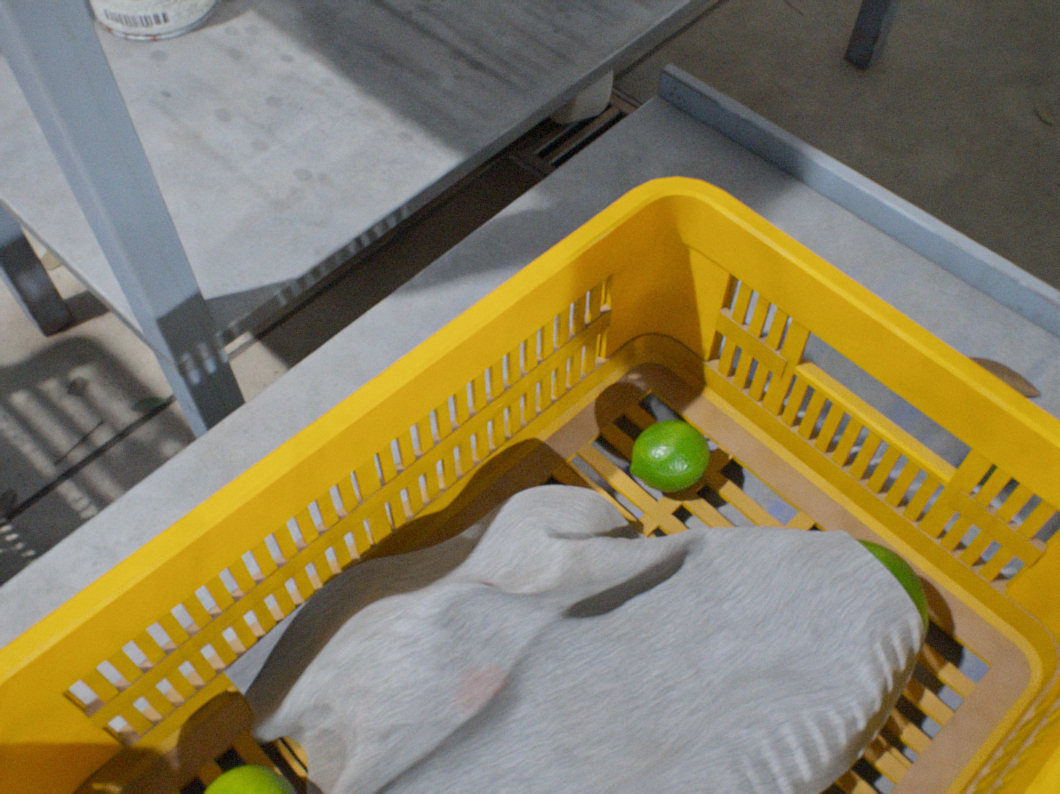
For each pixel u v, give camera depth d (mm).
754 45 1327
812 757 455
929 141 1231
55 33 462
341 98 792
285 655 510
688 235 532
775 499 589
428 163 754
